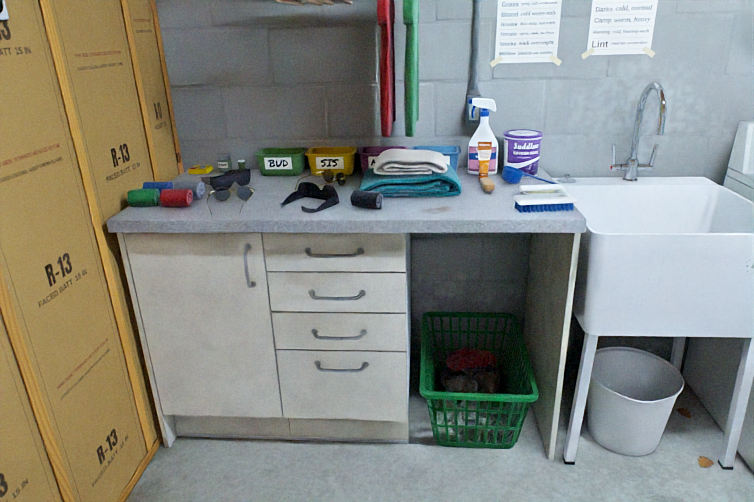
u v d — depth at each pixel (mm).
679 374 1885
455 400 1836
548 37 1911
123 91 1759
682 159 2040
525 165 1914
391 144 2098
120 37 1743
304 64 2008
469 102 1921
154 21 1958
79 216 1537
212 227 1601
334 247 1641
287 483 1823
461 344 2412
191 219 1603
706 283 1555
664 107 1727
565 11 1879
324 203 1651
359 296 1664
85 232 1565
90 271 1587
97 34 1618
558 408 1803
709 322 1609
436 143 2084
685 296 1578
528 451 1929
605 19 1877
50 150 1415
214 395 1886
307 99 2055
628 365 2047
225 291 1726
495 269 2264
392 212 1614
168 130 2075
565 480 1803
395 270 1655
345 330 1748
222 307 1749
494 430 1990
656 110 1983
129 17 1788
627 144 2033
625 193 1968
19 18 1304
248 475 1860
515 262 2246
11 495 1284
